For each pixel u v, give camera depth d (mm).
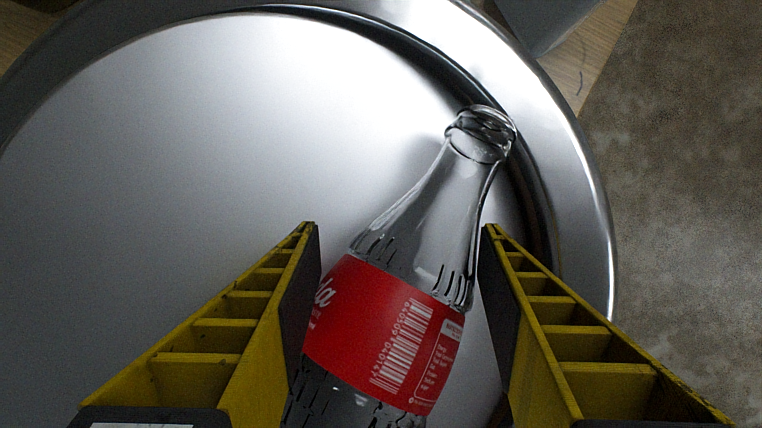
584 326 90
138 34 162
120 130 149
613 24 569
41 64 161
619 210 1335
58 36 161
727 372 1350
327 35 169
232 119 159
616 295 171
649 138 1337
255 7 165
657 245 1340
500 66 167
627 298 1338
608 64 1331
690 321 1345
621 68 1333
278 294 101
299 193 164
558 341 89
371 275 128
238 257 158
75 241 145
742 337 1351
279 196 162
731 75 1345
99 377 146
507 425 175
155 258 151
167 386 84
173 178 153
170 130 153
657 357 1342
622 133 1334
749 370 1353
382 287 126
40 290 142
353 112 171
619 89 1333
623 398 81
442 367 129
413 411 124
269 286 113
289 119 164
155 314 151
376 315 122
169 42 154
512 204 188
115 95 149
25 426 141
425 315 125
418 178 177
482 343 183
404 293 125
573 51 567
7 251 140
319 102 167
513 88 167
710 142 1344
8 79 161
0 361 139
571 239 168
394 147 175
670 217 1341
